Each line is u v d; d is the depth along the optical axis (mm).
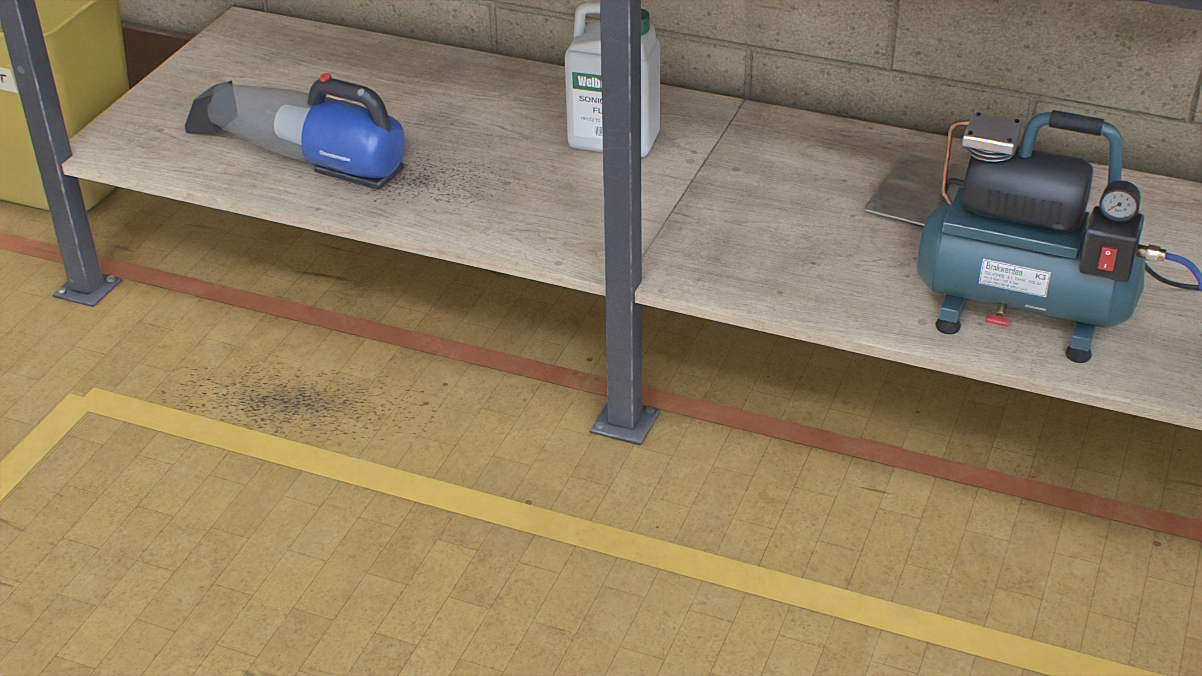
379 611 2178
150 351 2614
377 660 2112
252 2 3004
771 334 2622
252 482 2375
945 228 2145
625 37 2051
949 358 2173
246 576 2231
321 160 2506
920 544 2257
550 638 2136
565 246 2386
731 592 2194
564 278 2330
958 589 2191
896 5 2540
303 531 2296
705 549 2256
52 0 2924
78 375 2570
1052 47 2482
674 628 2146
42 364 2593
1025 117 2565
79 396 2529
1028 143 2073
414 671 2097
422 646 2129
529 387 2530
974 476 2358
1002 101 2564
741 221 2428
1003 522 2287
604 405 2494
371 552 2262
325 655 2120
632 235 2232
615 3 2028
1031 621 2145
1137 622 2141
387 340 2624
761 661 2101
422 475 2380
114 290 2742
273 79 2779
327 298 2715
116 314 2691
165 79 2785
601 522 2300
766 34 2649
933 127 2635
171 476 2387
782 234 2400
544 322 2655
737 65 2702
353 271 2773
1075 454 2392
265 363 2586
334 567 2241
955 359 2171
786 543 2262
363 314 2680
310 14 2969
